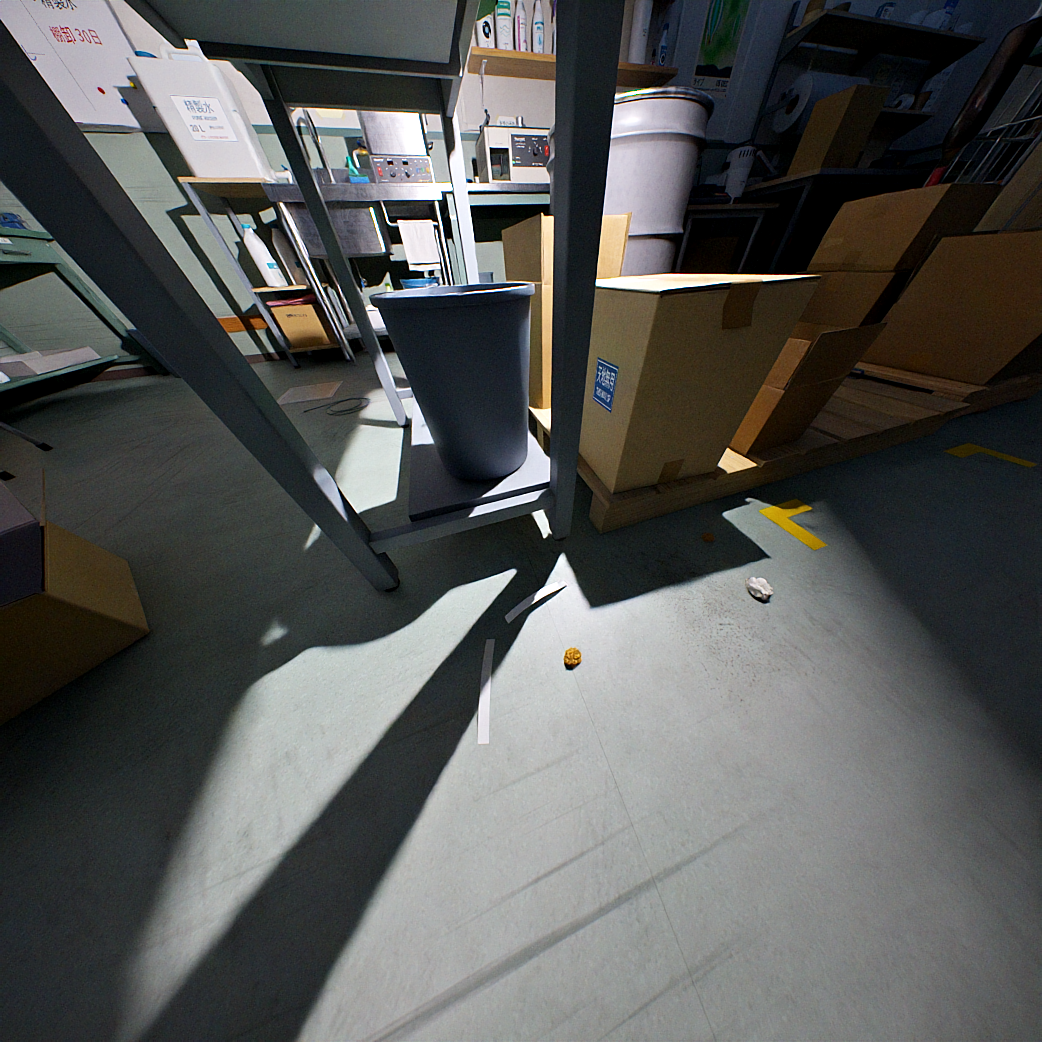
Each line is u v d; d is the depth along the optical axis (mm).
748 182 2271
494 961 242
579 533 619
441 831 299
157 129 1405
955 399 836
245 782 337
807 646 420
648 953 241
